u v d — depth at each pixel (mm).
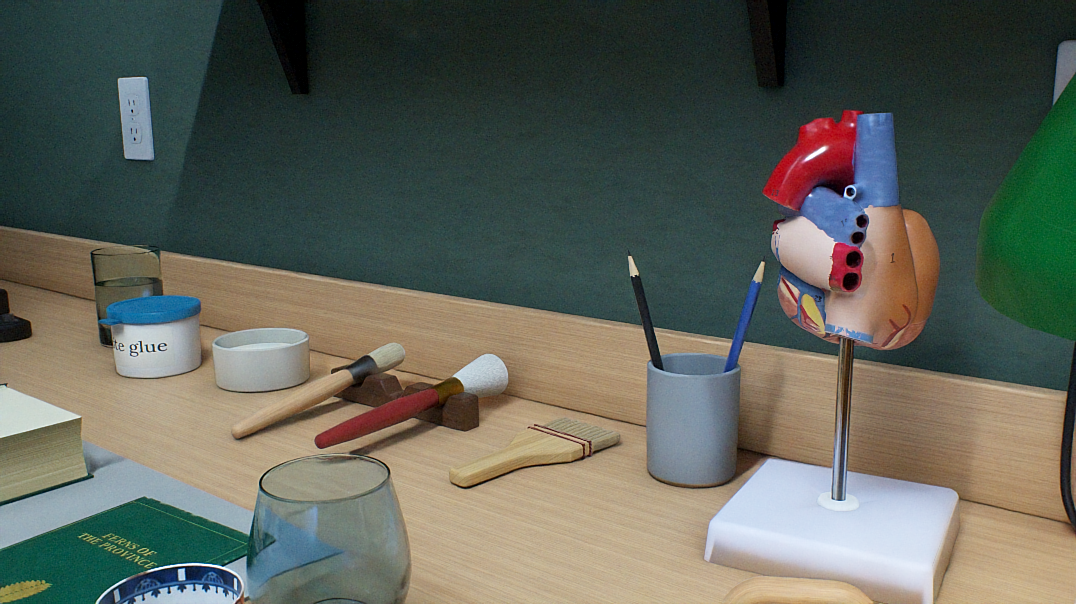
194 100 1299
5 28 1591
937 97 721
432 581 611
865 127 583
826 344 805
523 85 956
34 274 1594
